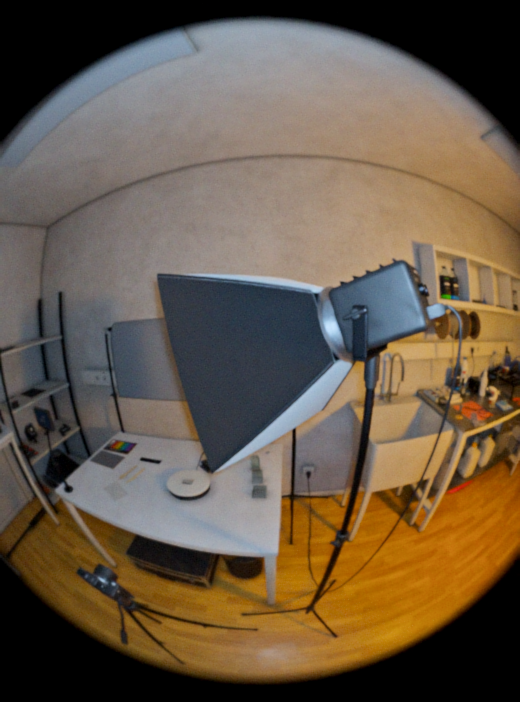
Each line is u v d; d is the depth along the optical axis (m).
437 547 0.897
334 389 0.623
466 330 1.336
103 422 1.965
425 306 0.325
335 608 0.699
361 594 0.767
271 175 1.495
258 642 0.436
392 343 1.585
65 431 1.782
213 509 0.916
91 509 0.758
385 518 1.461
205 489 0.999
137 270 1.694
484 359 1.567
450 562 0.636
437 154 0.875
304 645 0.361
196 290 0.475
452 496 1.378
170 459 1.288
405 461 1.144
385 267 0.339
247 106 0.816
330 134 1.086
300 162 1.454
